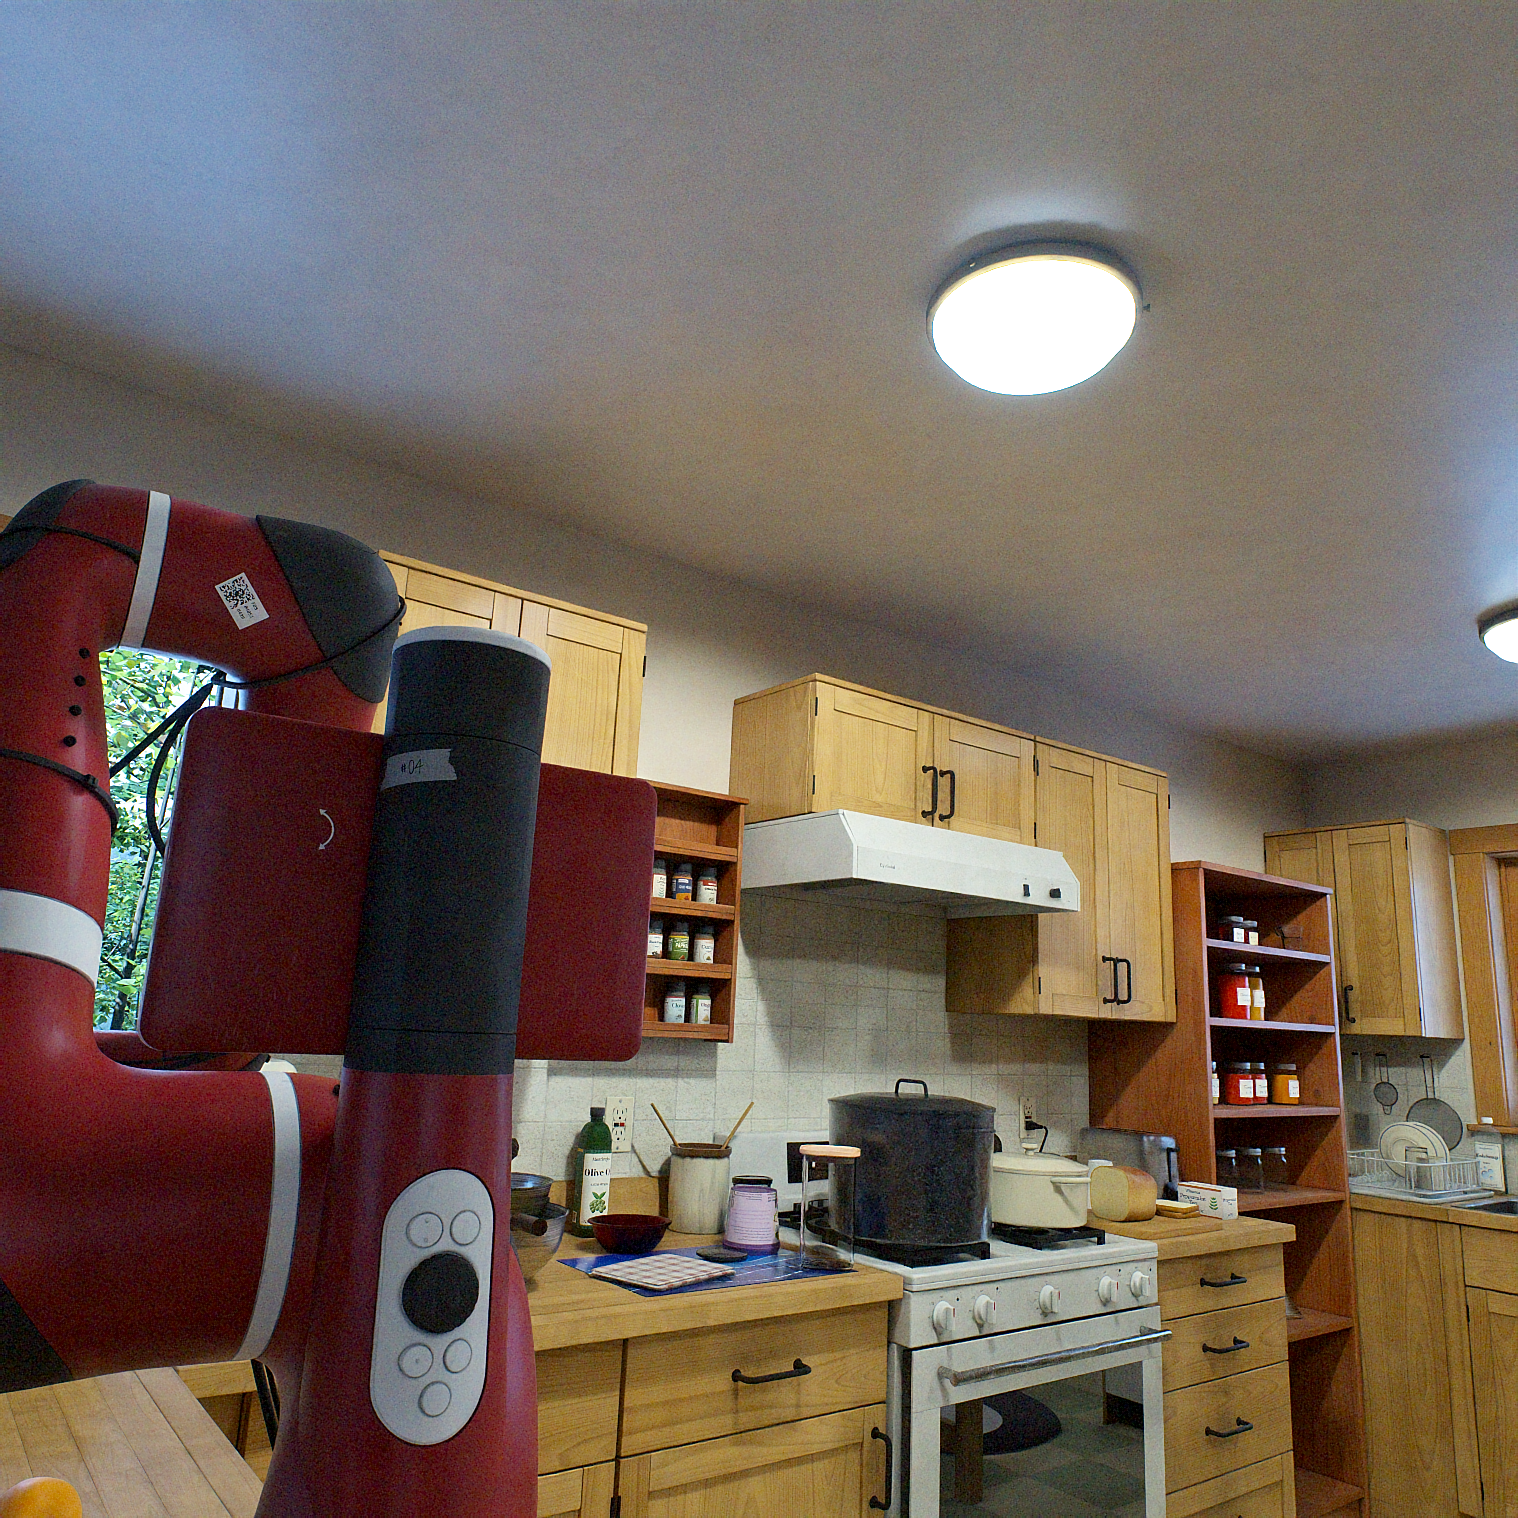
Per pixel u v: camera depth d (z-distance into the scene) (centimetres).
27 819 56.8
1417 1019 375.0
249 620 73.0
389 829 55.3
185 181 157.0
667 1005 252.8
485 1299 51.4
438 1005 52.8
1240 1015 346.1
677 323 184.3
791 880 254.1
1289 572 269.7
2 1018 51.6
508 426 219.3
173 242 169.9
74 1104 50.9
